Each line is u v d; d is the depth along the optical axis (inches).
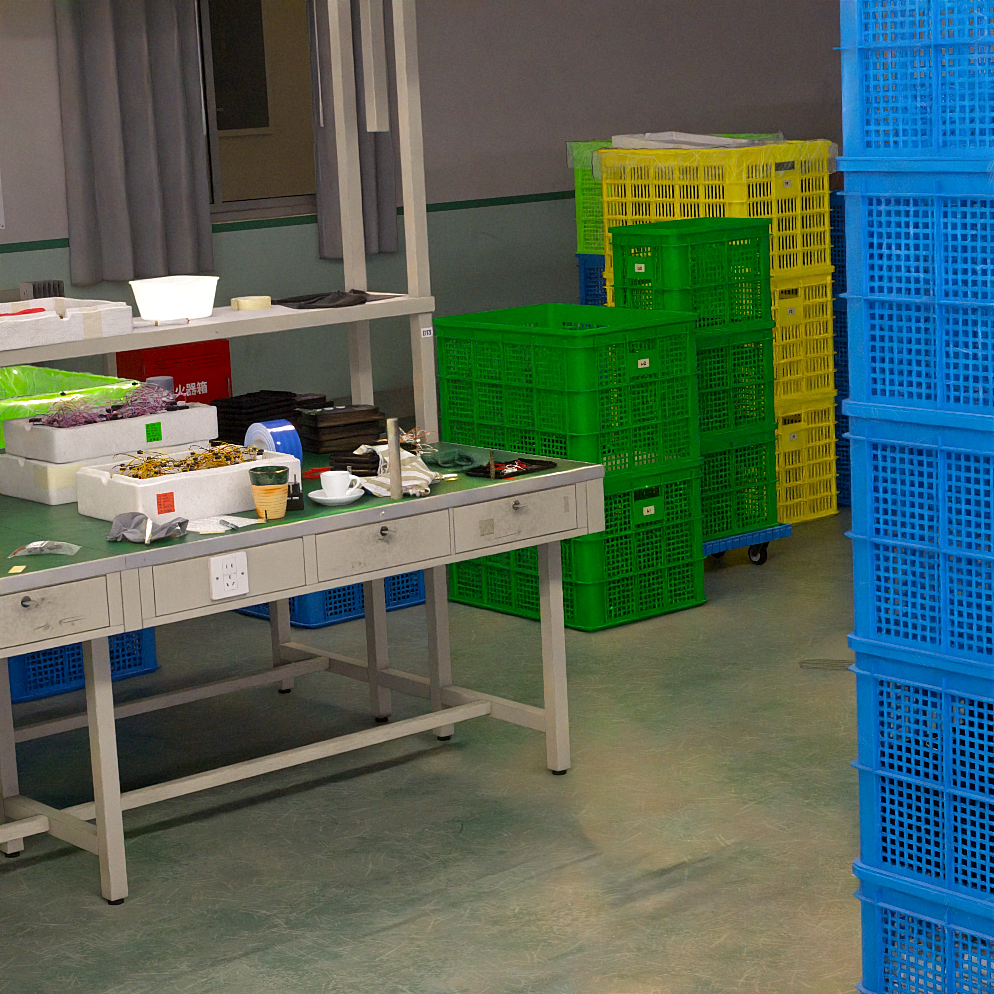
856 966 173.98
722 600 291.62
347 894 194.39
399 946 182.35
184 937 186.53
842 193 142.57
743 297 323.47
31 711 255.95
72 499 208.71
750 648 267.61
